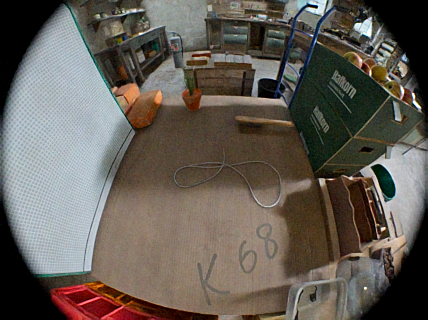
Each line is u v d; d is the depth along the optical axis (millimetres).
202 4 2012
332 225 318
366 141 275
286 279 262
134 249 317
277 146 506
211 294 256
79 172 294
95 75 300
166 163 480
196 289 264
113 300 278
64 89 208
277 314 214
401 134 217
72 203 259
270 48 2366
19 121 112
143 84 2064
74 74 225
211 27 2494
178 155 497
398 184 842
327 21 1793
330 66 320
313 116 462
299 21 1912
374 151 305
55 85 180
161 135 558
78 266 222
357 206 357
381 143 266
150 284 264
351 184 405
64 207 230
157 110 661
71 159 265
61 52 166
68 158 254
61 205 221
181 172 458
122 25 1651
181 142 531
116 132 452
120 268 280
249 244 328
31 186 144
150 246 326
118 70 1685
